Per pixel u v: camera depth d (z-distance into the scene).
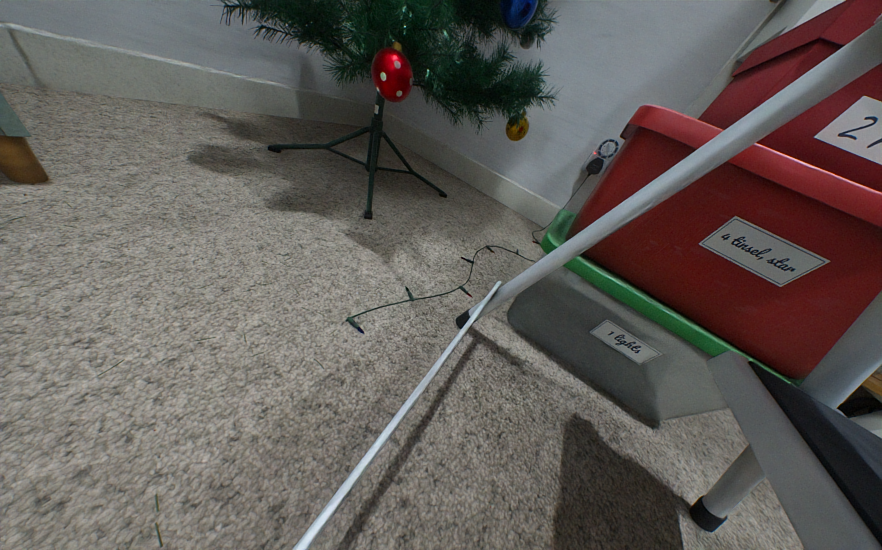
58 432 0.191
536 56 0.826
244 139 0.664
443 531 0.227
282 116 0.906
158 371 0.240
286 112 0.909
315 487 0.219
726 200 0.253
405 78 0.320
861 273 0.226
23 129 0.307
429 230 0.656
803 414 0.167
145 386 0.228
